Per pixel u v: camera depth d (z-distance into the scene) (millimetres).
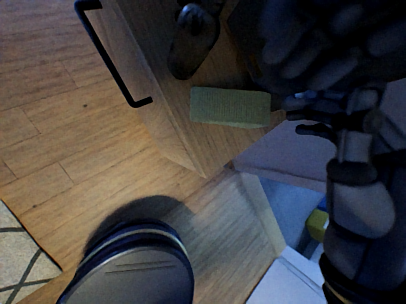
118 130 678
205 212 880
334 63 68
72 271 605
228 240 955
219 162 193
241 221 1004
